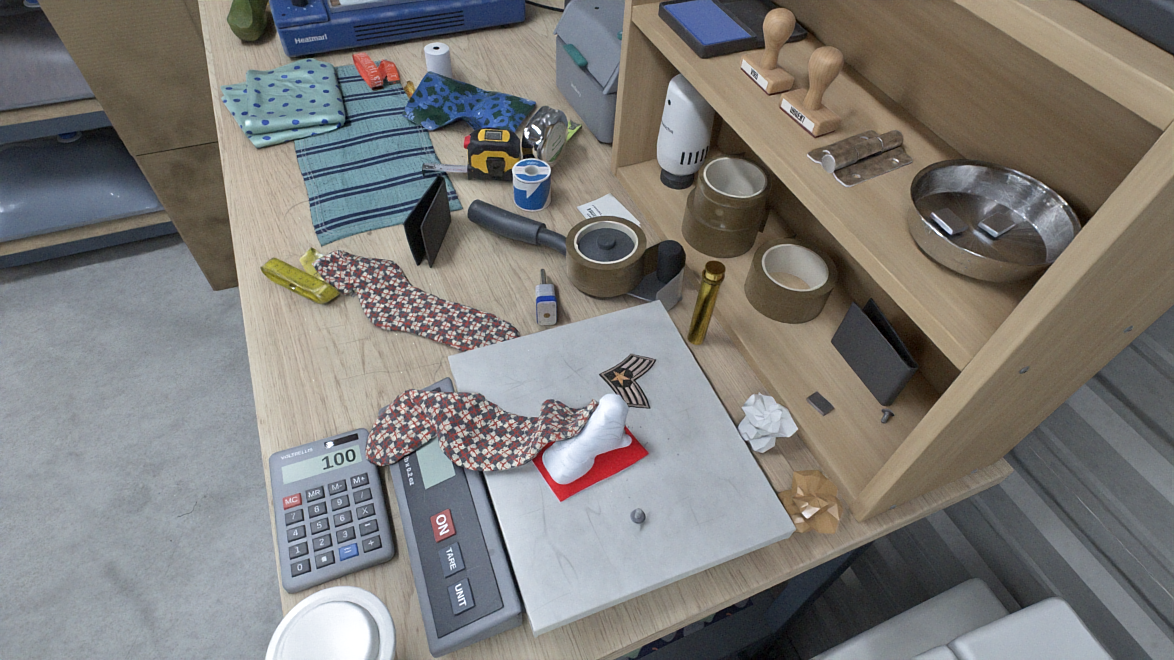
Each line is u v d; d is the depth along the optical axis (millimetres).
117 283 2020
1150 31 357
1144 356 589
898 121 682
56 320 1921
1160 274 454
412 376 769
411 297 835
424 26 1225
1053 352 494
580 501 616
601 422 605
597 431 608
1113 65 352
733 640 1264
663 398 692
